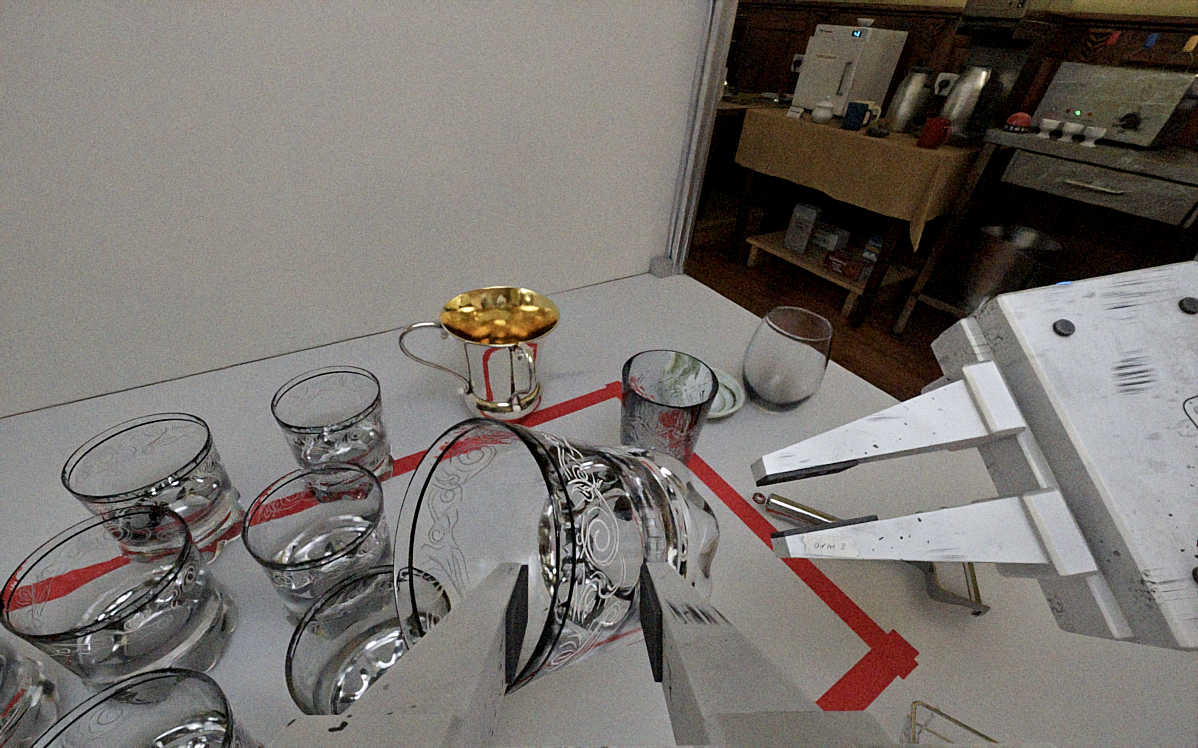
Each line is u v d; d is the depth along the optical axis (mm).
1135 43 1762
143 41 406
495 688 107
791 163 2223
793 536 165
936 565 425
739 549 424
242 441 482
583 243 758
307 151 506
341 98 498
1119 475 153
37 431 474
